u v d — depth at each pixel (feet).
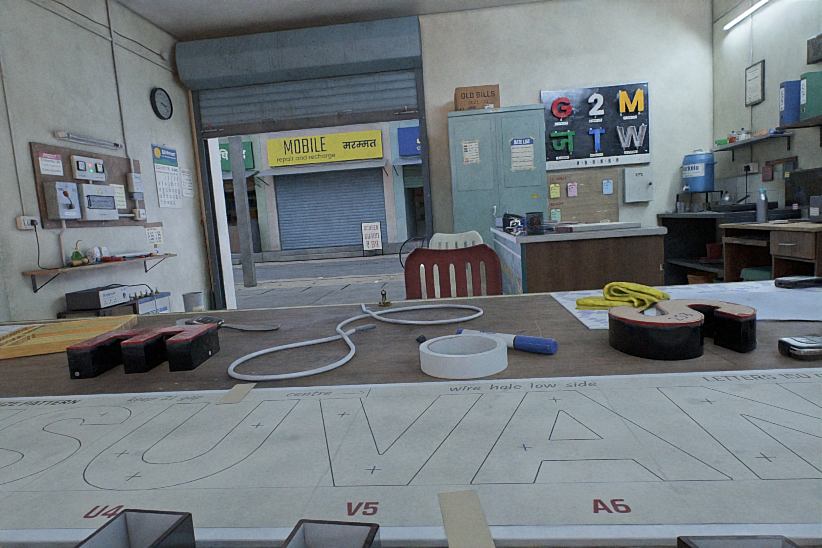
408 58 15.897
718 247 15.137
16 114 10.636
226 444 1.217
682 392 1.342
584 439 1.111
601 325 2.195
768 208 12.453
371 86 16.704
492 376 1.637
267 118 16.900
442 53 16.624
